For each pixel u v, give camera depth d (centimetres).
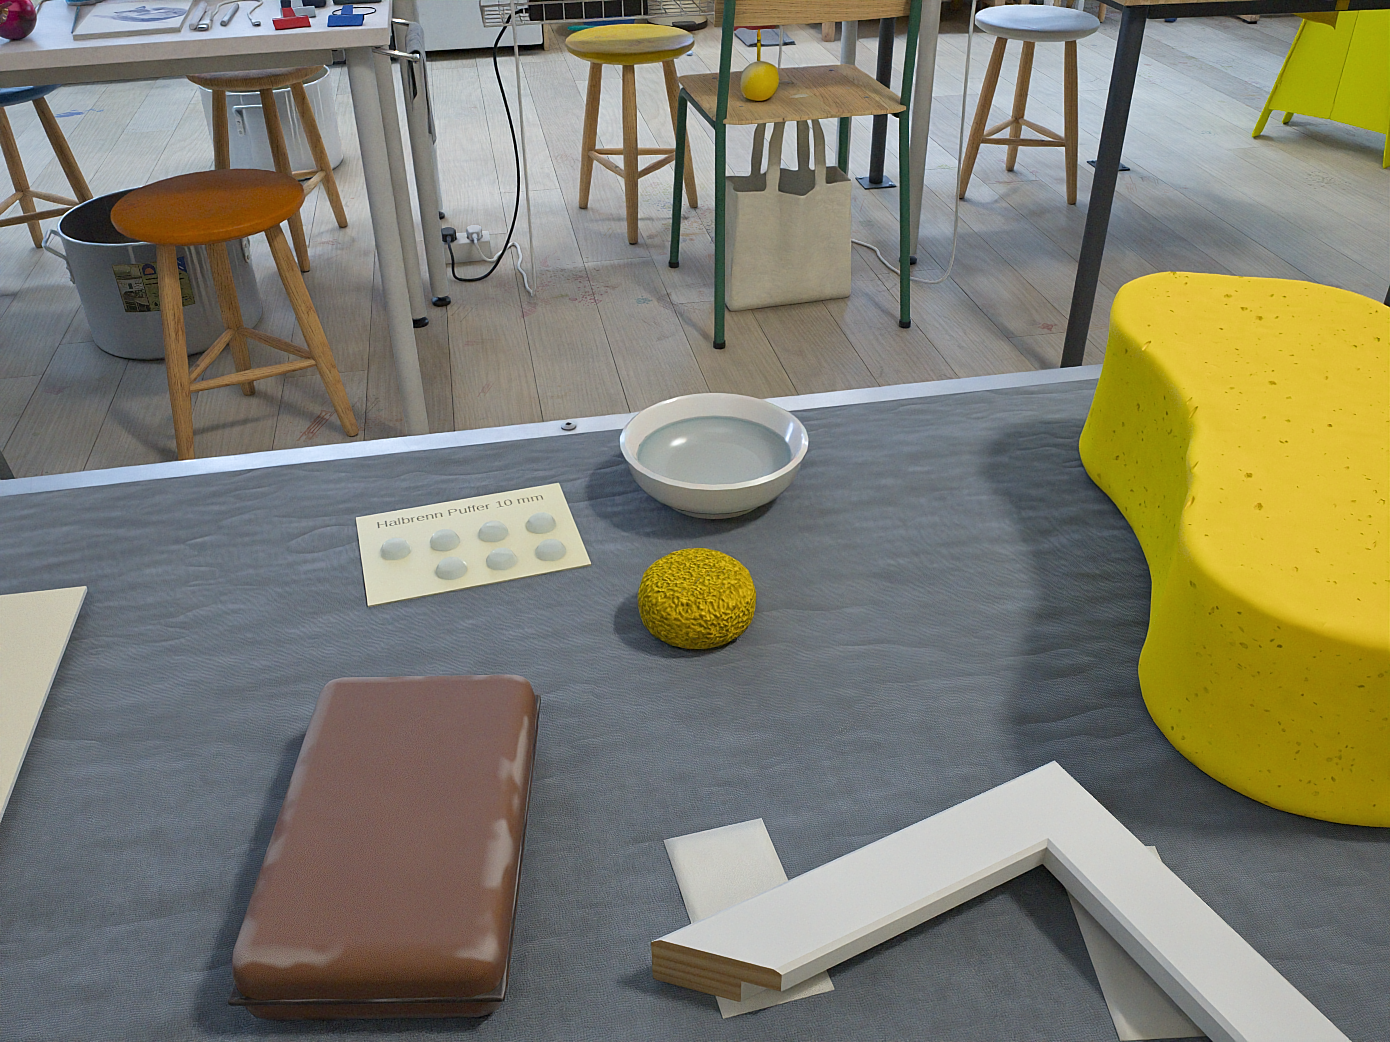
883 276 280.5
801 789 30.6
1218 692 29.1
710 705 33.1
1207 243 296.1
